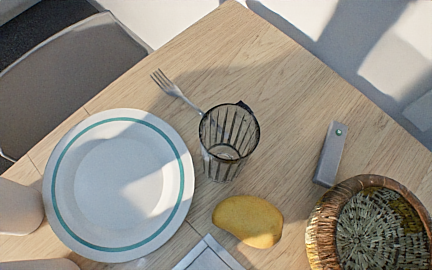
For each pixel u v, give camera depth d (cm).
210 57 55.8
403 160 48.0
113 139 47.4
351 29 50.4
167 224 40.7
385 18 43.5
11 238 40.6
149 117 47.6
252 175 46.4
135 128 47.1
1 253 39.6
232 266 40.3
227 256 40.9
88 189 43.8
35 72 51.9
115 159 46.0
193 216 43.4
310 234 37.9
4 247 40.0
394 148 48.9
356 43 51.7
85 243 39.0
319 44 59.4
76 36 53.1
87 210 42.4
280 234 37.7
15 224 35.8
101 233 40.5
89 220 41.8
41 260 32.7
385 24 44.2
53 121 62.7
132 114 47.8
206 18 60.3
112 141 47.3
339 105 52.3
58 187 42.4
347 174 46.7
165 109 50.8
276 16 63.3
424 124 48.7
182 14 94.4
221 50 56.7
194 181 45.7
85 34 54.0
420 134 53.4
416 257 37.2
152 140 46.6
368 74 54.4
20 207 36.0
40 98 56.2
